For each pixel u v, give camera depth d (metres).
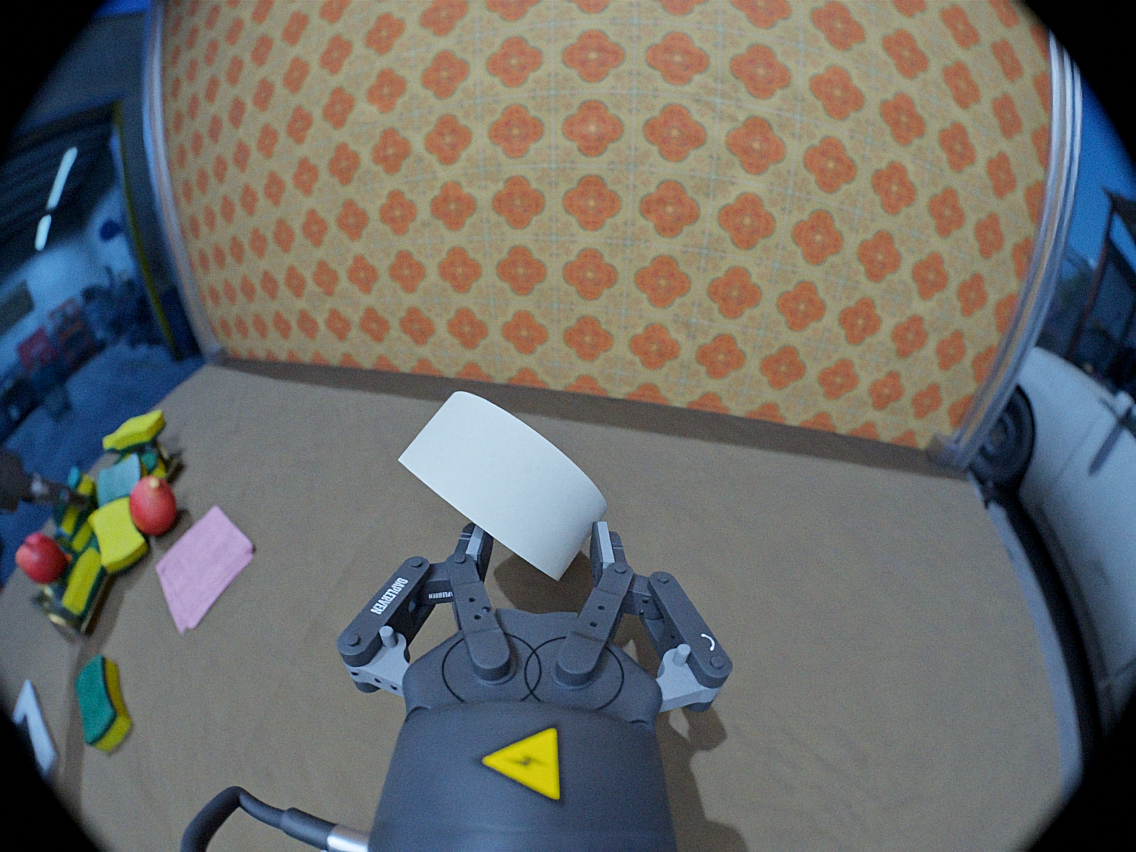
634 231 0.364
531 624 0.123
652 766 0.063
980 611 0.202
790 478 0.379
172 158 0.352
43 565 0.121
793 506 0.347
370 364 0.573
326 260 0.463
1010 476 1.077
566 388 0.513
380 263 0.452
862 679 0.196
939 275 0.272
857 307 0.337
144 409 2.031
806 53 0.188
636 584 0.153
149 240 1.958
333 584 0.279
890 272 0.298
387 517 0.342
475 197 0.374
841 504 0.344
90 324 3.558
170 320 2.523
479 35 0.246
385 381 0.544
